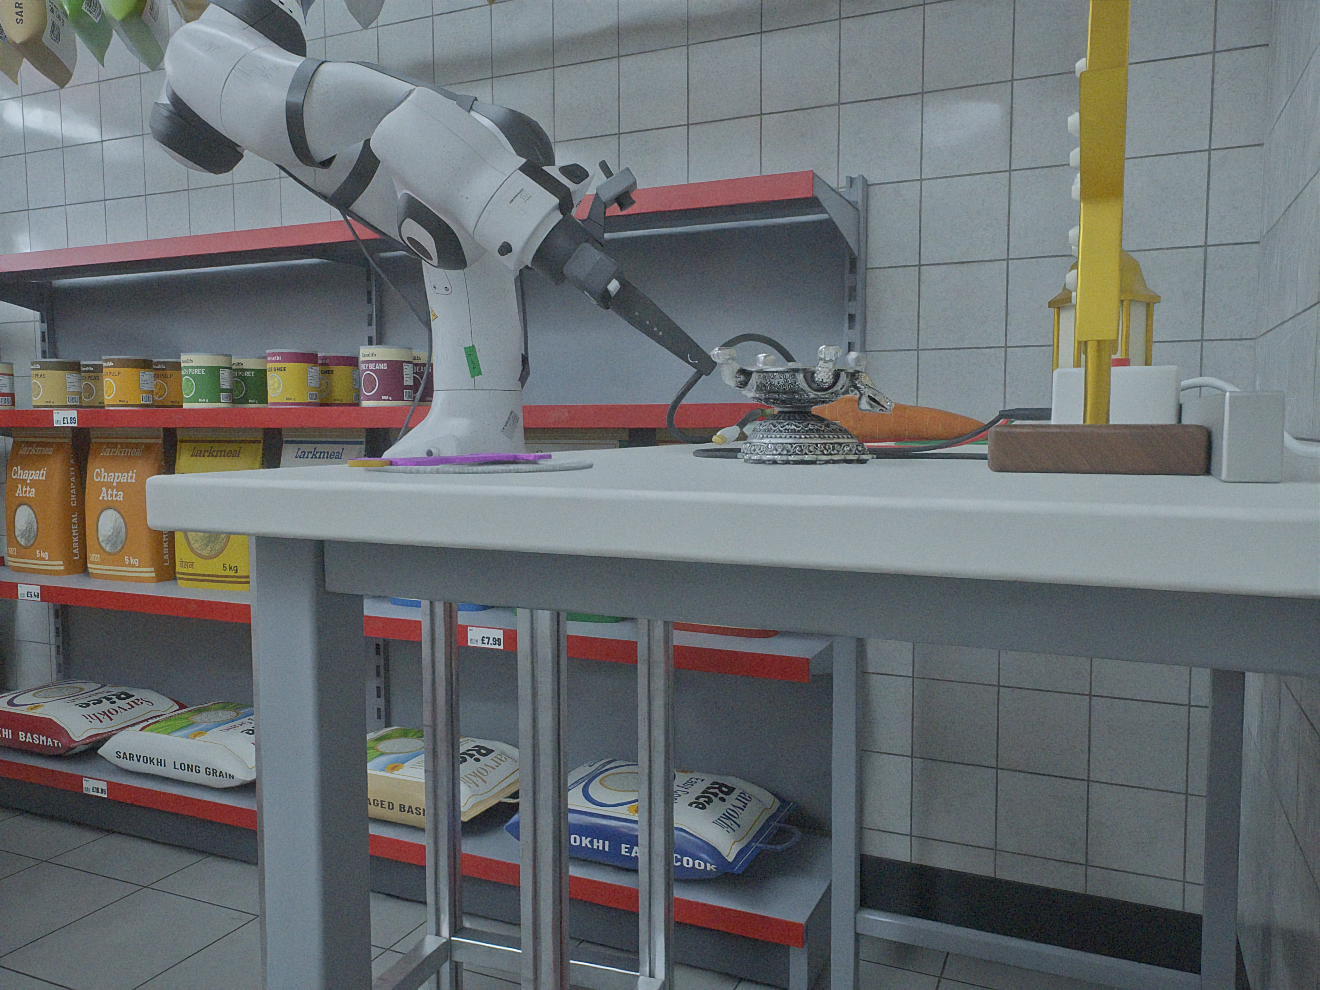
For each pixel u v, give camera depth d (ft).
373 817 6.399
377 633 6.297
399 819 6.280
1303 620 1.008
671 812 4.675
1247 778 5.069
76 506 8.120
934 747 6.049
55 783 7.453
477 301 3.934
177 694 8.552
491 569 1.401
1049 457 1.484
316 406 6.742
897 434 3.744
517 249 2.960
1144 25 5.344
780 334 6.179
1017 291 5.685
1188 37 5.266
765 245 6.180
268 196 7.885
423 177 2.947
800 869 5.759
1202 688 5.440
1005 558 1.000
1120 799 5.646
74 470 8.087
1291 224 4.243
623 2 6.549
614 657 5.618
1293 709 3.864
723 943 5.439
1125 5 1.552
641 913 4.658
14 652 9.524
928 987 5.385
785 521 1.091
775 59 6.164
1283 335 4.350
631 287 2.968
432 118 2.910
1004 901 5.911
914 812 6.125
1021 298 5.679
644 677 4.571
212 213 8.136
